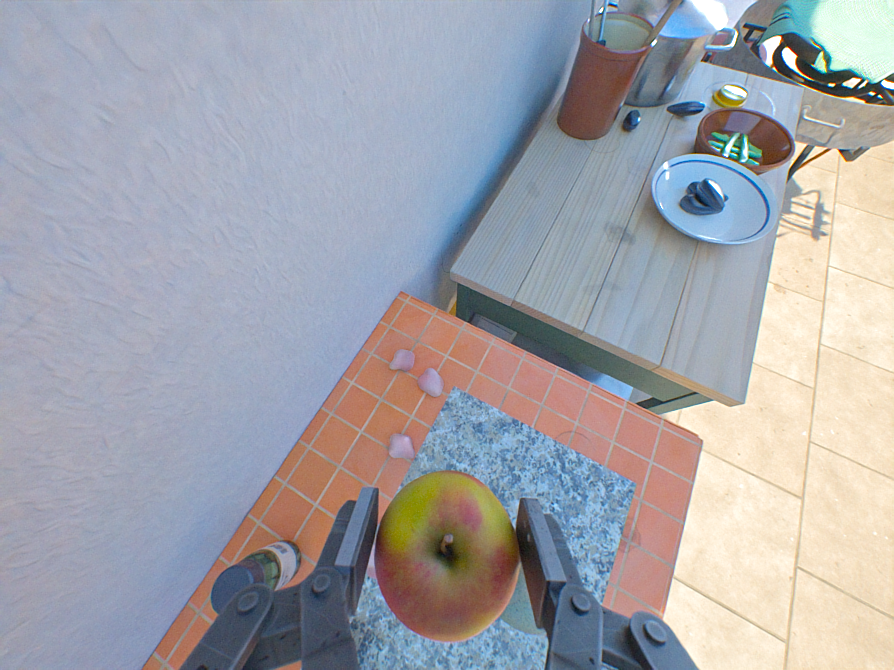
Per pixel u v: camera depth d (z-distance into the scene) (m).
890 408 1.261
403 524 0.126
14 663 0.212
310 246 0.287
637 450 0.420
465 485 0.135
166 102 0.153
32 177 0.127
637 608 0.356
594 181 0.620
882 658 0.976
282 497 0.406
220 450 0.302
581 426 0.433
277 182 0.227
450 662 0.340
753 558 1.079
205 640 0.081
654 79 0.649
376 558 0.128
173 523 0.289
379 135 0.304
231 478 0.337
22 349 0.147
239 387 0.286
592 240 0.565
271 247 0.248
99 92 0.133
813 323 1.408
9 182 0.122
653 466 0.412
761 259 0.543
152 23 0.138
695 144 0.631
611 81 0.562
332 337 0.394
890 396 1.279
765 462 1.194
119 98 0.139
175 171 0.169
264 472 0.393
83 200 0.143
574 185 0.617
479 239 0.571
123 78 0.137
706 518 1.127
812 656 0.980
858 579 1.052
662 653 0.085
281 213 0.243
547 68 0.712
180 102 0.158
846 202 1.670
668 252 0.552
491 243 0.567
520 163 0.642
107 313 0.170
